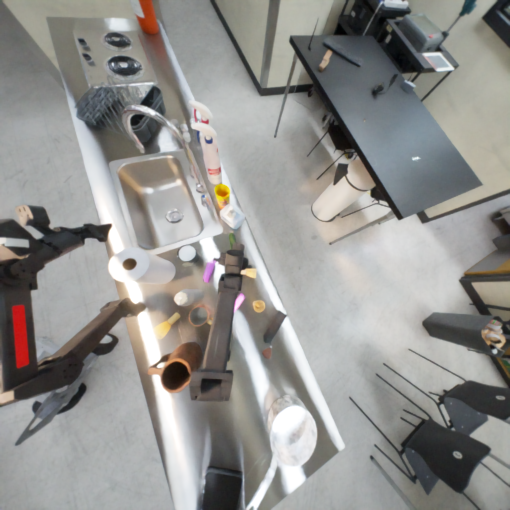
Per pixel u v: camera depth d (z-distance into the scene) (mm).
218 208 838
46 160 1627
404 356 1770
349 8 1870
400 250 2125
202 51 2406
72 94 855
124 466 1184
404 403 1645
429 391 1722
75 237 404
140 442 1231
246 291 758
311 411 682
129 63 981
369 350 1719
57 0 1195
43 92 1803
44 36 1304
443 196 1191
